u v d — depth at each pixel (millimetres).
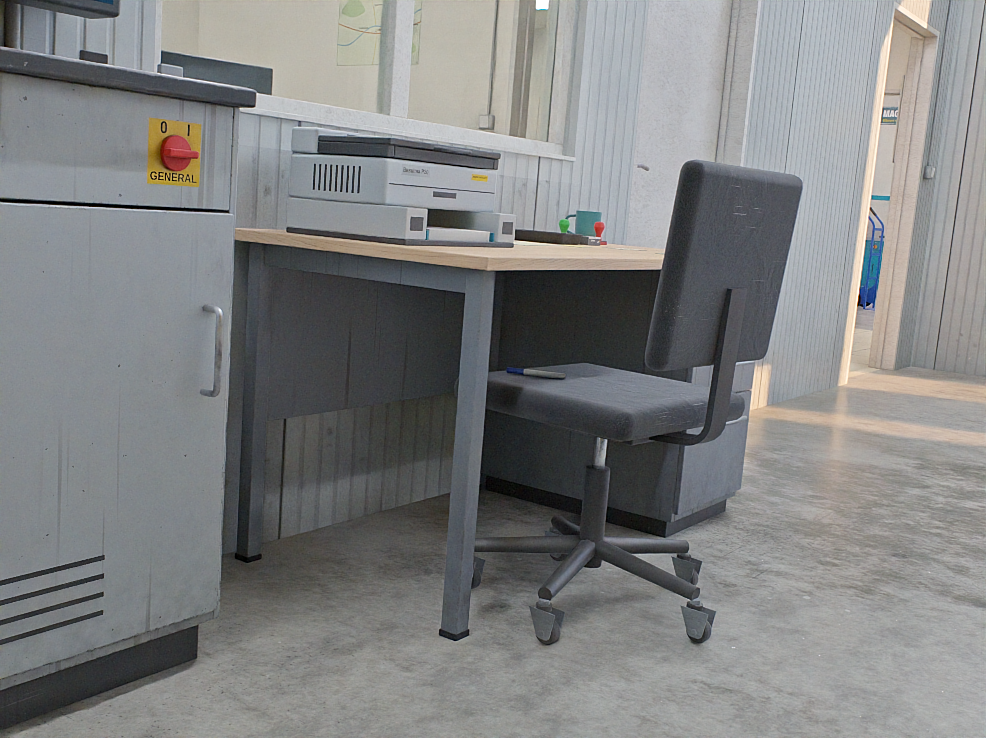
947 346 6985
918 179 6633
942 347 7004
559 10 3374
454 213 2453
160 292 1695
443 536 2747
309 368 2523
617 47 3552
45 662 1627
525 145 3291
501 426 3151
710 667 2068
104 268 1607
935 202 6962
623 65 3600
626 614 2308
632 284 2862
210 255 1763
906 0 5919
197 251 1741
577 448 3003
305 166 2281
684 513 2910
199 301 1759
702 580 2565
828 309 5640
